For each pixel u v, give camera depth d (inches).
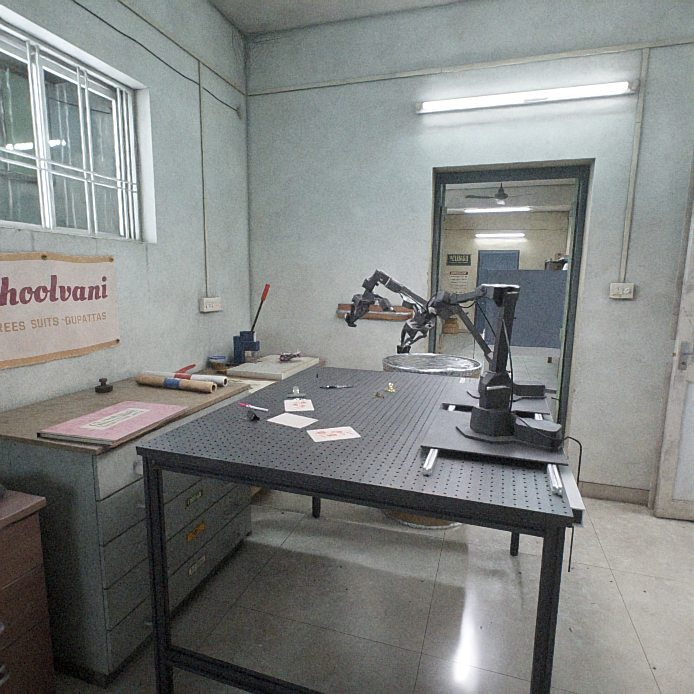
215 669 53.54
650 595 79.94
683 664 65.57
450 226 461.62
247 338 119.42
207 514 77.40
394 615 74.34
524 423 50.51
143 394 79.22
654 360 107.36
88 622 58.93
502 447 50.16
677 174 100.76
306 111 123.94
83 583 58.15
